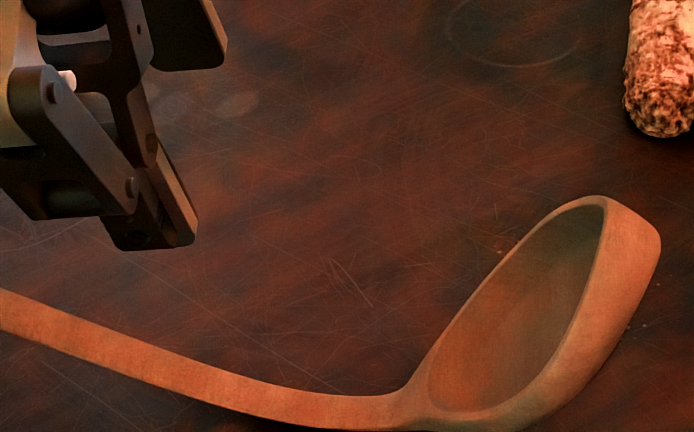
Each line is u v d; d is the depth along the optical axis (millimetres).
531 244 603
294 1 798
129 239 489
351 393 621
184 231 495
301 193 700
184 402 619
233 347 639
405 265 669
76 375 630
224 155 719
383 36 777
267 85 752
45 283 665
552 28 779
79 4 429
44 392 624
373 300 655
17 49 410
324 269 668
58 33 448
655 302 652
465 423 568
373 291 659
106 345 603
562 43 771
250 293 659
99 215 449
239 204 696
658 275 662
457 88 748
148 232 484
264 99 745
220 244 679
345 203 696
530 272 606
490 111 737
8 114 404
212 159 717
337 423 607
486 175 706
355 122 733
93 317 651
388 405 608
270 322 648
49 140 414
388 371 628
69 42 778
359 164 713
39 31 443
